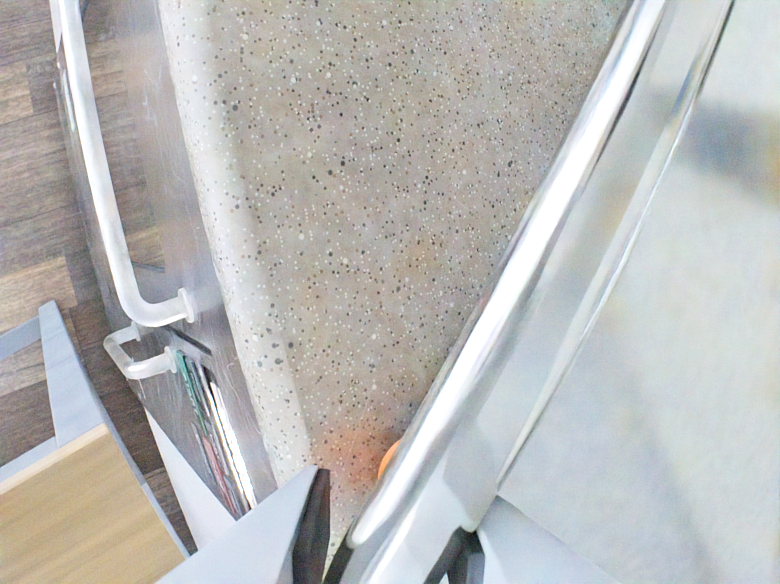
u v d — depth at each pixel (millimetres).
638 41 59
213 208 285
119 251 402
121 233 404
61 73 827
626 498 119
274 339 297
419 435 63
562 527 117
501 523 68
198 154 281
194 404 518
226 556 57
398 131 329
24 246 982
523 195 387
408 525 62
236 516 549
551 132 400
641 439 117
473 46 357
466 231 361
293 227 298
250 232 286
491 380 61
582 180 60
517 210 384
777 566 146
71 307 1040
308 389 308
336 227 312
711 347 117
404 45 328
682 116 61
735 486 130
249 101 281
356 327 322
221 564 54
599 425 113
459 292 360
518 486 111
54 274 1018
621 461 117
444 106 346
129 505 329
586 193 60
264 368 299
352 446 325
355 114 314
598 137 59
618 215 61
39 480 297
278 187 292
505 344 61
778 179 113
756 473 131
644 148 60
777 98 109
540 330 61
